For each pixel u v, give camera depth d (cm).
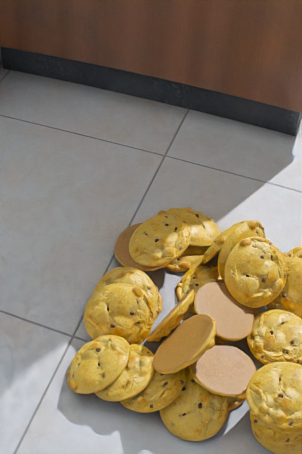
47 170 126.7
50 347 100.3
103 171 126.7
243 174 126.9
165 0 119.5
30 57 144.5
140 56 131.5
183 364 86.9
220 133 134.9
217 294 99.9
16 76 147.8
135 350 96.0
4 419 91.6
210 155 130.3
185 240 107.1
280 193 123.7
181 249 106.5
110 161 128.6
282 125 134.1
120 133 134.3
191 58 127.5
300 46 116.5
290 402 82.5
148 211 119.9
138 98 142.3
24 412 92.5
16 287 107.8
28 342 100.8
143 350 95.7
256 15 115.1
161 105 140.7
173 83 136.3
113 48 132.4
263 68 123.2
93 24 129.4
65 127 135.4
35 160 128.5
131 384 90.5
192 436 89.0
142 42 128.7
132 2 122.3
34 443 89.2
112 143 132.2
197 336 89.8
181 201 121.7
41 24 133.8
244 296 100.3
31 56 144.2
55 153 130.0
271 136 134.8
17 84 145.6
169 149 131.2
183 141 132.9
